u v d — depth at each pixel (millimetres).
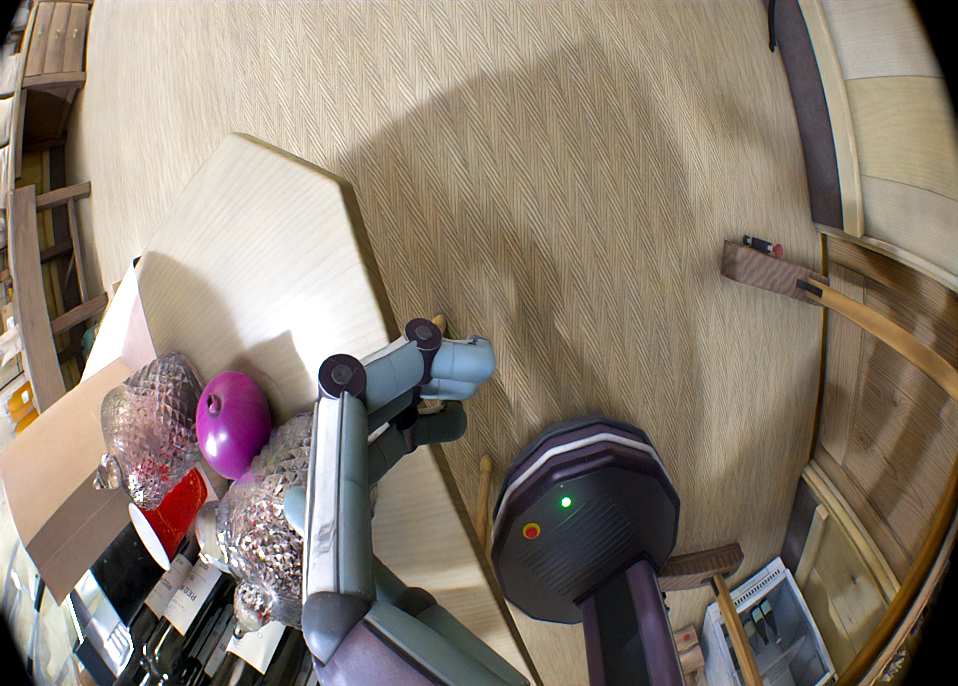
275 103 873
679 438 1011
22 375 603
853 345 645
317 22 796
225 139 215
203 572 275
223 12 780
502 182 882
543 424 1046
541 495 817
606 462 777
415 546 293
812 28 392
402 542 294
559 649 1374
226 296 251
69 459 147
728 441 994
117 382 272
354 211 234
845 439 705
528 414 1043
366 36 804
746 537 1108
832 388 805
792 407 926
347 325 243
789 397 918
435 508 277
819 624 642
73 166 1010
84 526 147
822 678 402
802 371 883
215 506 287
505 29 769
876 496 455
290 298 244
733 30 641
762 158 737
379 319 240
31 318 541
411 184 908
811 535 827
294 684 180
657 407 992
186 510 278
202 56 830
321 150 904
